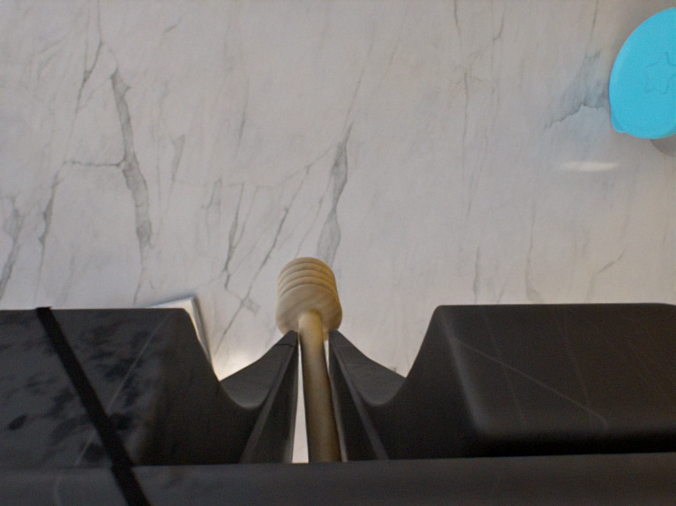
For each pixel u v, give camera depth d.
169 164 0.359
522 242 0.392
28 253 0.350
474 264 0.388
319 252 0.373
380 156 0.376
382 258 0.379
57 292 0.353
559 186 0.393
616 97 0.387
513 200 0.389
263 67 0.364
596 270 0.400
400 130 0.377
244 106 0.363
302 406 0.376
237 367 0.369
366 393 0.080
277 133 0.367
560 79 0.391
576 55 0.391
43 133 0.348
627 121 0.377
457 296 0.387
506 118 0.387
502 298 0.391
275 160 0.367
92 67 0.350
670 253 0.407
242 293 0.368
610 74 0.395
